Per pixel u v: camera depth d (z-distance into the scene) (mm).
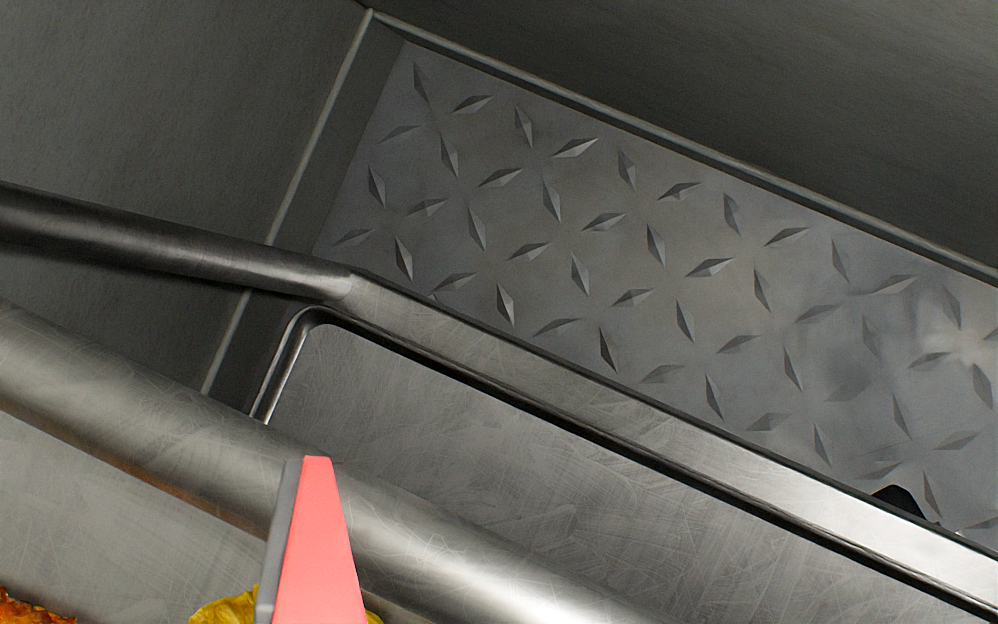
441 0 1097
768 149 1142
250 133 1272
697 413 1395
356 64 1380
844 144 942
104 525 587
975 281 1359
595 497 1204
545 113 1428
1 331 478
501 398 1218
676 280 1403
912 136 803
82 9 999
